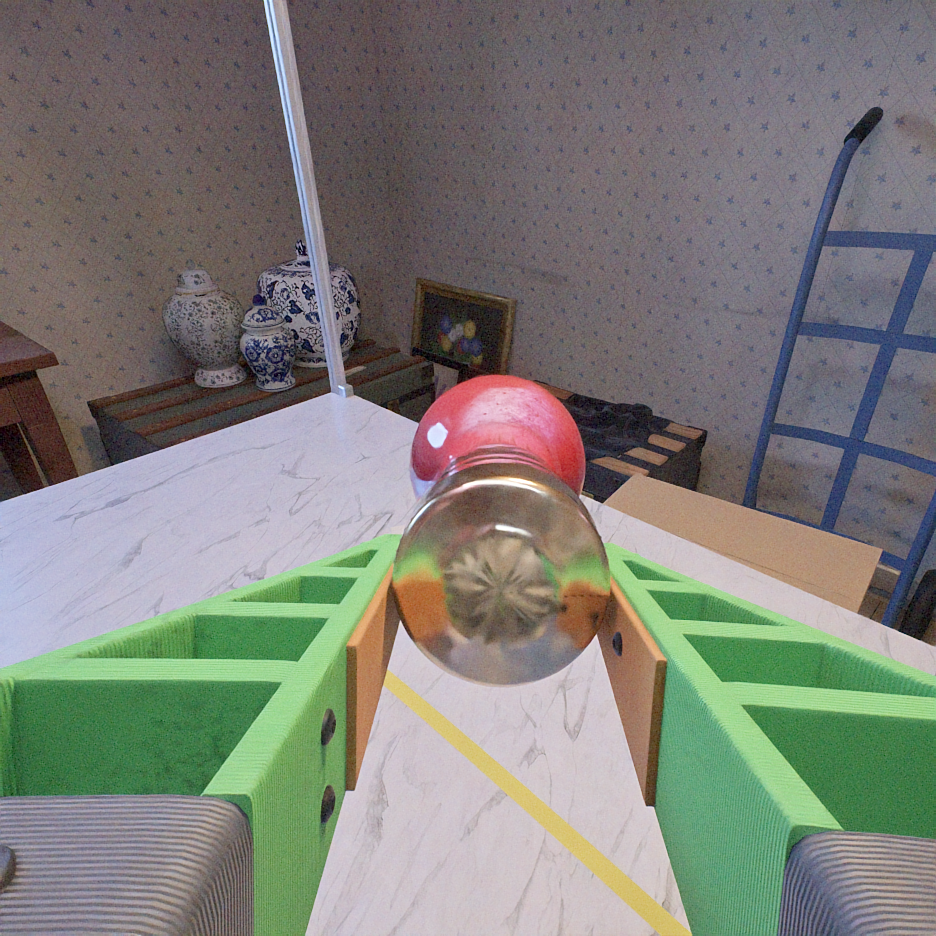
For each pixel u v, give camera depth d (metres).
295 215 2.216
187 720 0.055
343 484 0.832
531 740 0.497
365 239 2.452
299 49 2.067
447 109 2.127
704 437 1.746
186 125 1.899
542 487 0.078
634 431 1.729
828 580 0.951
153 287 1.964
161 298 1.989
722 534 1.050
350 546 0.715
